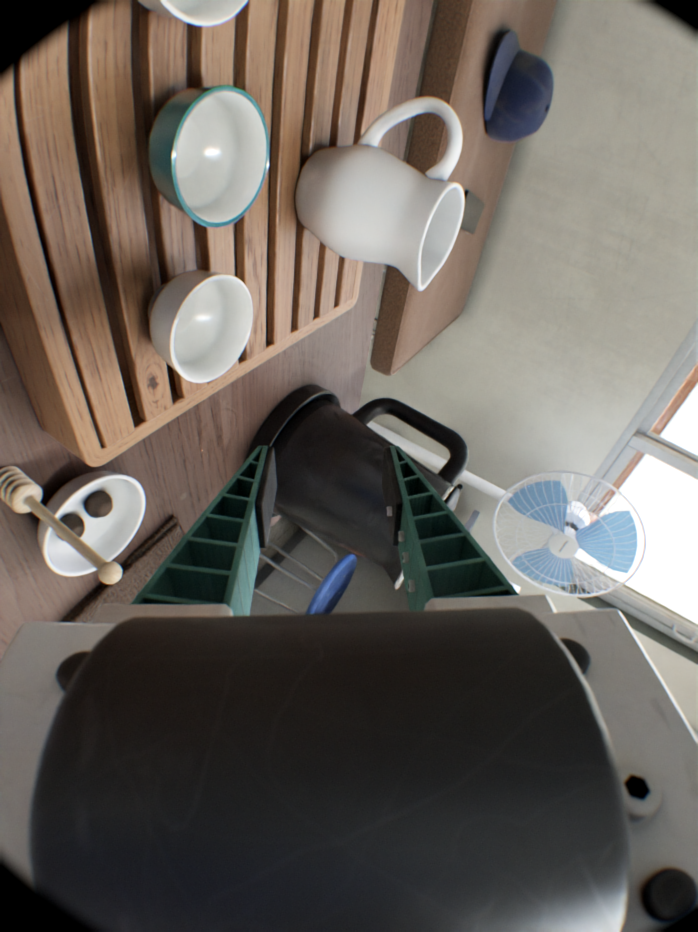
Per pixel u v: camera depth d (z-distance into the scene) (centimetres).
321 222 29.8
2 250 18.1
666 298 109.7
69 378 22.9
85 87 16.4
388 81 32.8
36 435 28.1
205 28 18.9
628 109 91.3
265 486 13.3
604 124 95.5
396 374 166.8
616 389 129.4
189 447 42.7
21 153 15.7
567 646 6.5
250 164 22.7
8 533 29.3
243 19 20.6
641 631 176.4
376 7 27.5
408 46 40.1
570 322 125.8
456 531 12.1
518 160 109.3
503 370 144.5
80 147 21.1
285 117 26.3
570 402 139.0
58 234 18.7
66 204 18.3
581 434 143.0
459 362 151.0
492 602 9.3
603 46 86.1
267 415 52.0
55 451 30.0
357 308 58.5
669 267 105.5
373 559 52.9
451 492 51.8
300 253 34.9
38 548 32.2
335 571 150.2
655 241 104.0
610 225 107.2
